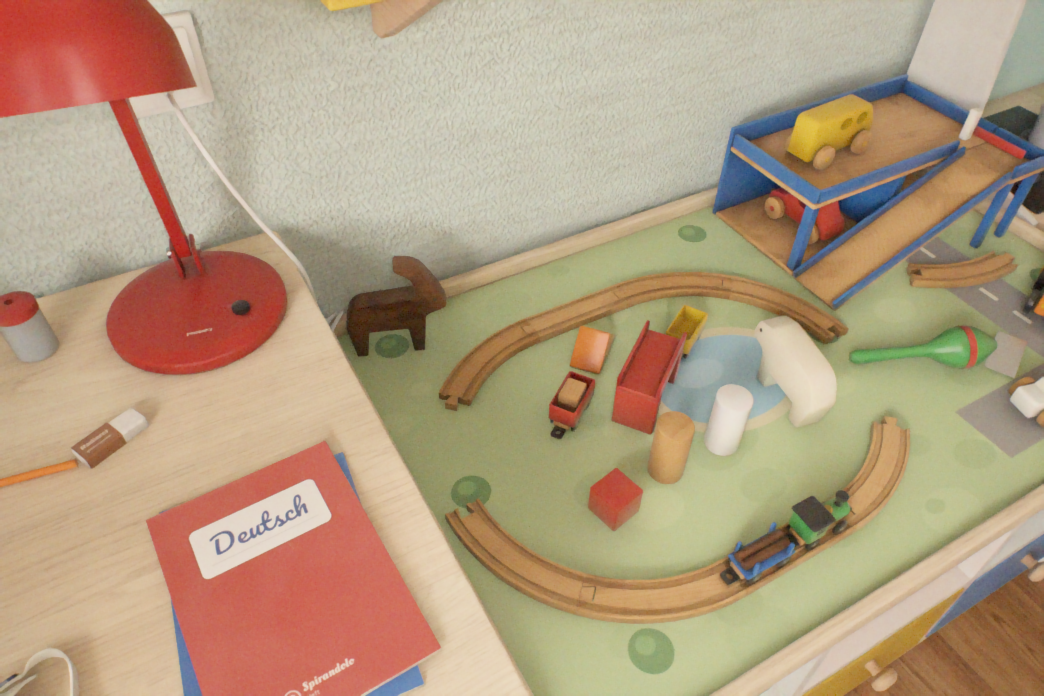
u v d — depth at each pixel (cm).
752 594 75.9
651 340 91.7
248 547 58.2
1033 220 118.8
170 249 75.4
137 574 57.3
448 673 52.4
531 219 109.3
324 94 82.3
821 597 75.7
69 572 57.3
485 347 98.0
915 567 76.7
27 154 71.6
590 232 113.3
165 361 70.3
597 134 105.3
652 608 73.7
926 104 121.1
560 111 99.6
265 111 80.3
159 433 66.6
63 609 55.3
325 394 70.0
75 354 73.2
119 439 65.0
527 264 109.8
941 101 118.7
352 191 91.7
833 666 95.7
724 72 109.9
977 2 114.4
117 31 42.0
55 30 40.3
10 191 72.9
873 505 82.3
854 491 83.5
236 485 62.1
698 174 121.2
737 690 68.0
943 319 104.3
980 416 92.3
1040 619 128.8
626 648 71.9
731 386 84.6
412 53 84.3
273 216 88.5
